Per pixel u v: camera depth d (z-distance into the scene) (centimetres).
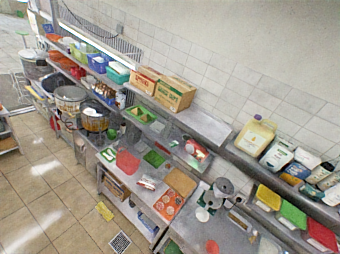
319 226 122.1
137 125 172.6
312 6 92.5
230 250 149.6
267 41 108.6
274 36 105.7
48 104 283.6
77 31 172.9
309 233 116.2
